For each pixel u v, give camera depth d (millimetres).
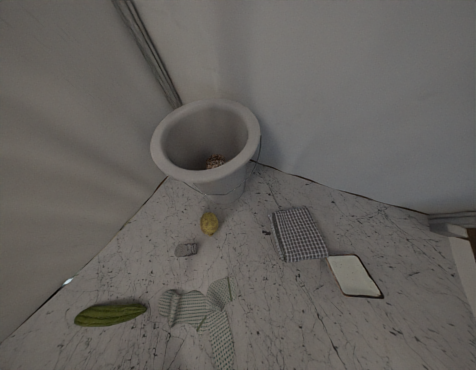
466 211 421
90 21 333
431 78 247
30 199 342
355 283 395
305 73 283
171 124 339
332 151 400
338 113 314
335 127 342
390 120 295
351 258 415
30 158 321
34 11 291
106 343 402
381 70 251
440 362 354
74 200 390
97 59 345
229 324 382
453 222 425
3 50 280
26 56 290
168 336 387
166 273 450
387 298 388
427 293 393
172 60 397
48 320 442
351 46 239
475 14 211
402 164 360
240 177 381
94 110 357
